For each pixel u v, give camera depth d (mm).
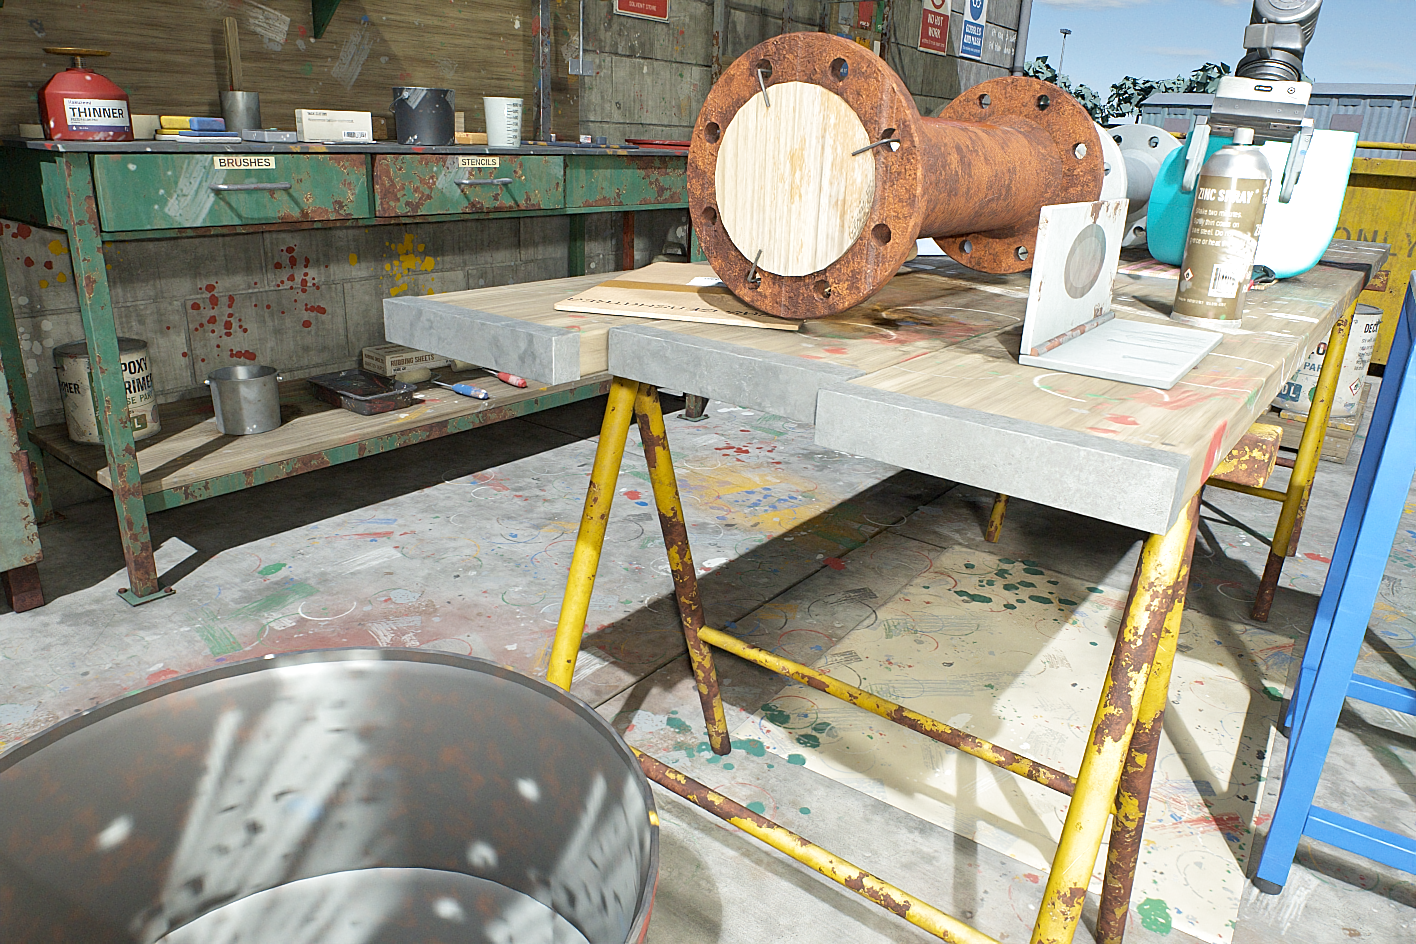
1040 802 1402
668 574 2070
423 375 2625
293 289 2608
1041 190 1038
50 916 529
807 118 723
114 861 562
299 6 2391
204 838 606
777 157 747
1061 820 1365
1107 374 687
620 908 553
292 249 2577
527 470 2659
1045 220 685
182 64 2206
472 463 2693
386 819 655
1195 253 919
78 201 1609
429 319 832
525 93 3024
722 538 2274
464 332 806
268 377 2141
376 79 2607
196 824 600
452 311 823
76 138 1702
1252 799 1425
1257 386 700
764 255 777
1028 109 1048
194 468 1928
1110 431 563
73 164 1589
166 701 569
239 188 1770
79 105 1687
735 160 771
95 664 1635
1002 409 599
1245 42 1009
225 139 1845
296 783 629
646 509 2425
